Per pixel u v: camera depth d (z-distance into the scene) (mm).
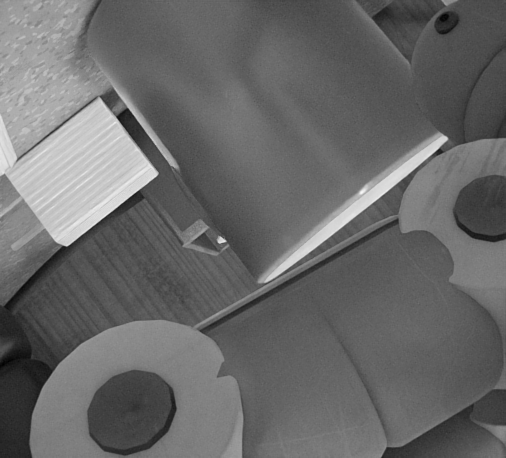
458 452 86
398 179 367
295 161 300
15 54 313
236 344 72
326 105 300
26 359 492
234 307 76
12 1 281
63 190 398
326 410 70
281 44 302
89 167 398
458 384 73
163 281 637
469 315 72
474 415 87
